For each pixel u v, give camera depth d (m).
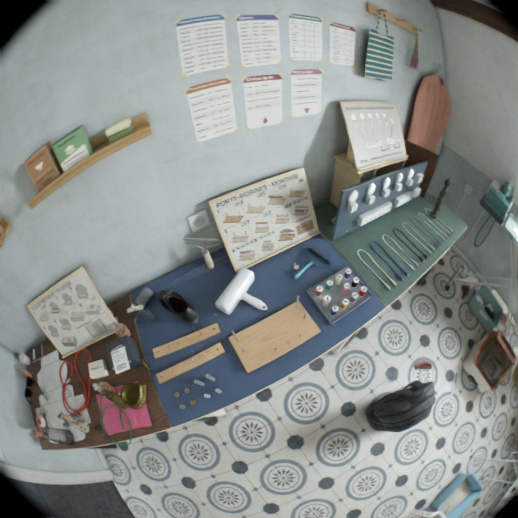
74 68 0.262
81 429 0.499
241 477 0.962
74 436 0.488
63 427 0.497
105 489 0.684
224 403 0.675
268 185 0.929
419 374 1.283
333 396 1.290
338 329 0.820
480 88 0.669
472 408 0.974
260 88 0.638
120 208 0.692
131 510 0.611
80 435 0.502
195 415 0.644
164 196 0.768
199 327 0.852
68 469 0.467
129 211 0.723
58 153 0.371
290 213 1.013
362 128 0.861
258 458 1.054
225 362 0.767
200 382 0.679
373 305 0.866
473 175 1.364
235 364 0.762
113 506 0.577
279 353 0.766
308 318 0.840
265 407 1.278
